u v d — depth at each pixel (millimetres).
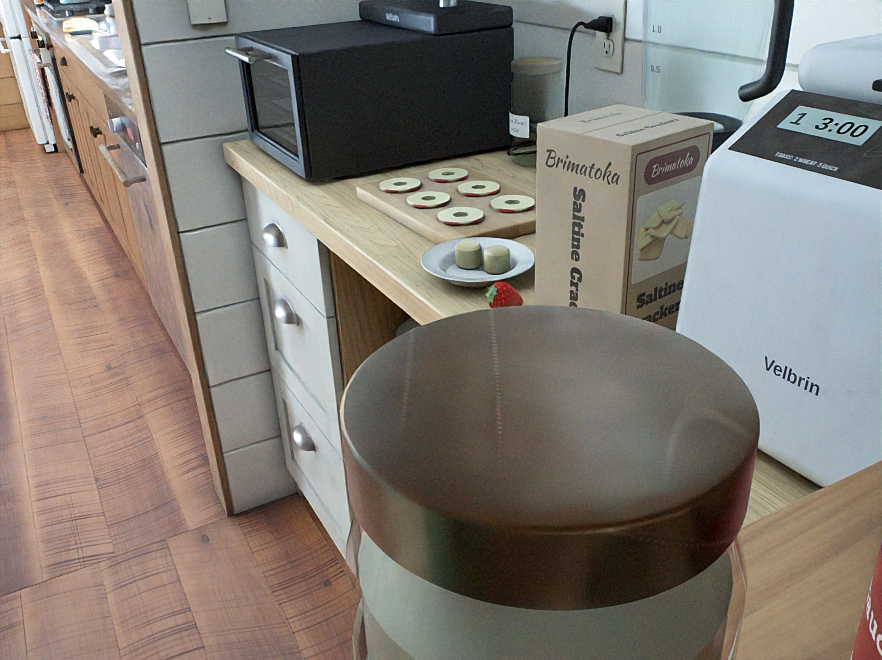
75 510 2075
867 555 318
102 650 1672
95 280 3408
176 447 2305
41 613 1769
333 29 1505
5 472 2232
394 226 1180
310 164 1352
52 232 3963
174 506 2073
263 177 1442
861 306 542
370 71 1336
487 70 1438
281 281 1624
